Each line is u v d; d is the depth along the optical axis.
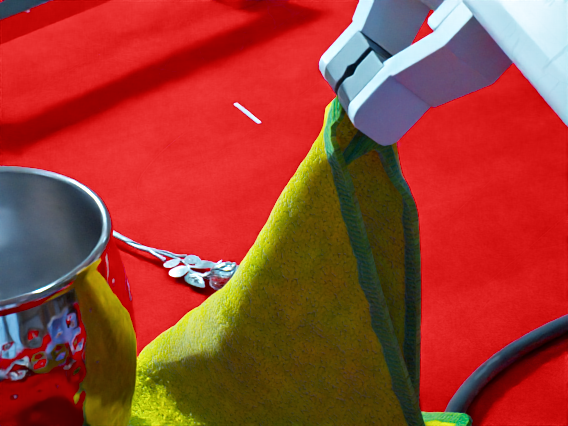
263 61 0.824
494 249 0.653
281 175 0.716
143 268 0.654
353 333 0.480
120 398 0.501
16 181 0.536
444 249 0.655
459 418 0.534
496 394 0.568
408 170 0.714
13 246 0.555
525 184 0.698
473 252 0.652
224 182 0.714
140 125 0.767
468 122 0.752
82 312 0.479
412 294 0.480
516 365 0.583
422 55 0.434
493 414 0.558
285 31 0.856
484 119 0.754
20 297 0.464
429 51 0.432
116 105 0.788
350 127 0.465
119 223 0.687
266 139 0.748
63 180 0.526
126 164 0.733
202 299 0.631
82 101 0.794
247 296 0.494
